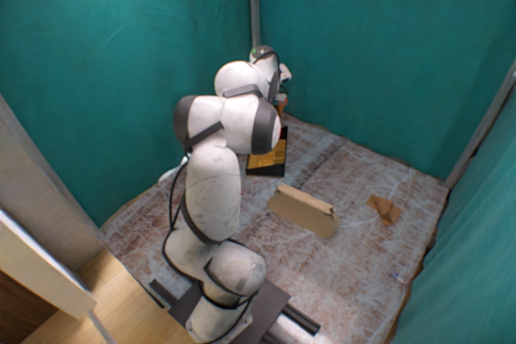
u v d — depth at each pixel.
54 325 1.758
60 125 0.899
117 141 1.111
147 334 1.729
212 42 1.287
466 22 0.887
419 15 0.962
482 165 0.881
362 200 1.257
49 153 0.903
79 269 2.036
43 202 1.600
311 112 1.575
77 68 0.869
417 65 1.079
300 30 1.304
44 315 1.744
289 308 0.944
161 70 1.134
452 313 0.495
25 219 1.551
